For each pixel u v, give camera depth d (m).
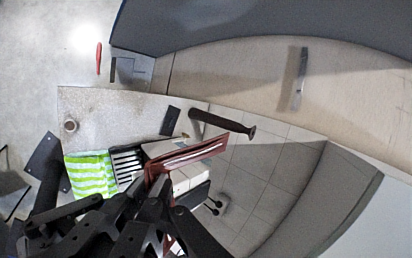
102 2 0.454
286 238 0.247
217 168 0.615
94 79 0.709
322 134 0.318
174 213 0.057
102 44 0.642
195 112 0.504
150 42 0.663
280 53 0.382
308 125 0.350
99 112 0.263
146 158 0.384
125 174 0.336
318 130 0.327
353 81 0.225
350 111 0.246
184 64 0.757
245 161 0.512
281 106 0.409
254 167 0.485
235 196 0.551
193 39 0.590
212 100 0.621
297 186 0.369
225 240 0.606
